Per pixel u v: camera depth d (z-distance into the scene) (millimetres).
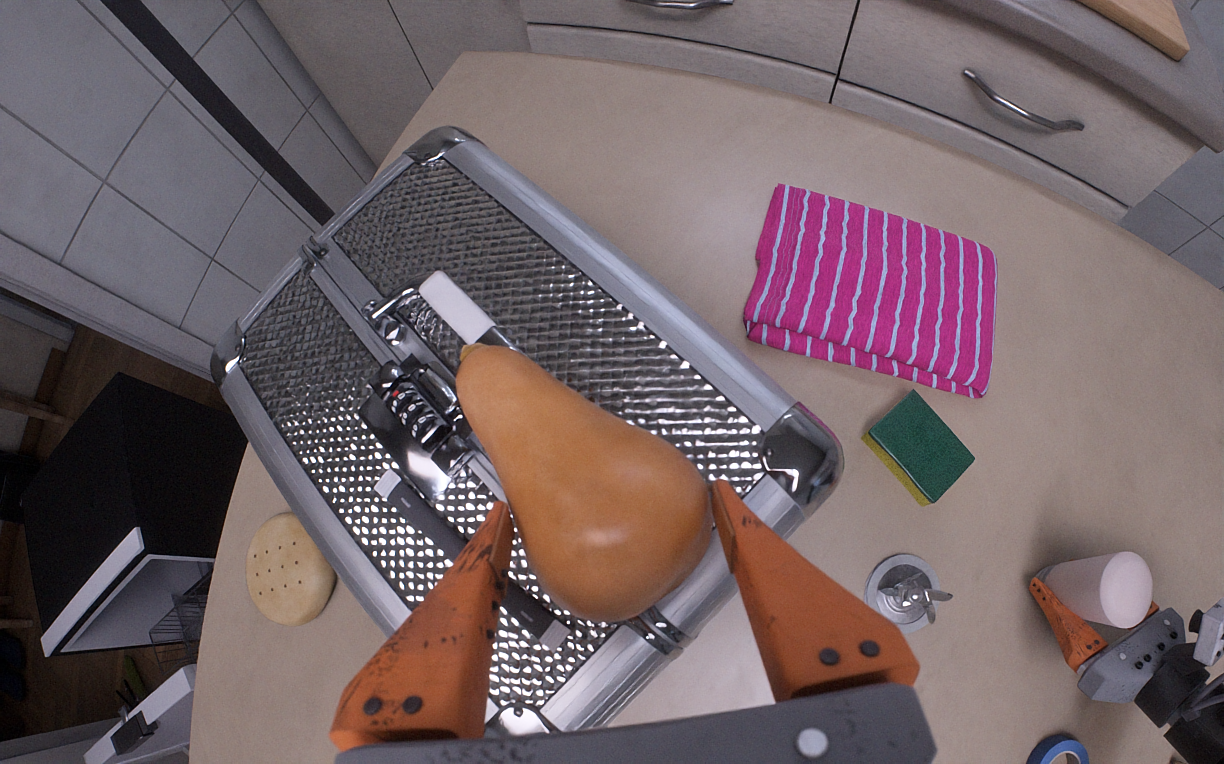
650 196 450
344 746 91
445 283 209
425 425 201
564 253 227
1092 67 347
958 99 484
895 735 88
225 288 780
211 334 785
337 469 211
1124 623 314
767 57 516
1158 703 288
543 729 201
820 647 113
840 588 130
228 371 212
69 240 399
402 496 205
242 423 214
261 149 264
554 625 204
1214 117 323
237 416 215
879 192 464
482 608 126
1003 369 446
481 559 137
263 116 672
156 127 463
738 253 446
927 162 473
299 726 375
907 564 419
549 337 223
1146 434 448
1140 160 444
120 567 512
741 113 469
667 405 221
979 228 465
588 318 225
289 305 219
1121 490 439
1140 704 306
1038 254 466
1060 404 445
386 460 212
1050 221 474
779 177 460
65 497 522
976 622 416
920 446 408
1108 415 448
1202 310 476
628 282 227
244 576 388
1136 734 410
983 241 463
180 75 169
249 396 211
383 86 752
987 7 337
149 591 784
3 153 242
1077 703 412
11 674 900
